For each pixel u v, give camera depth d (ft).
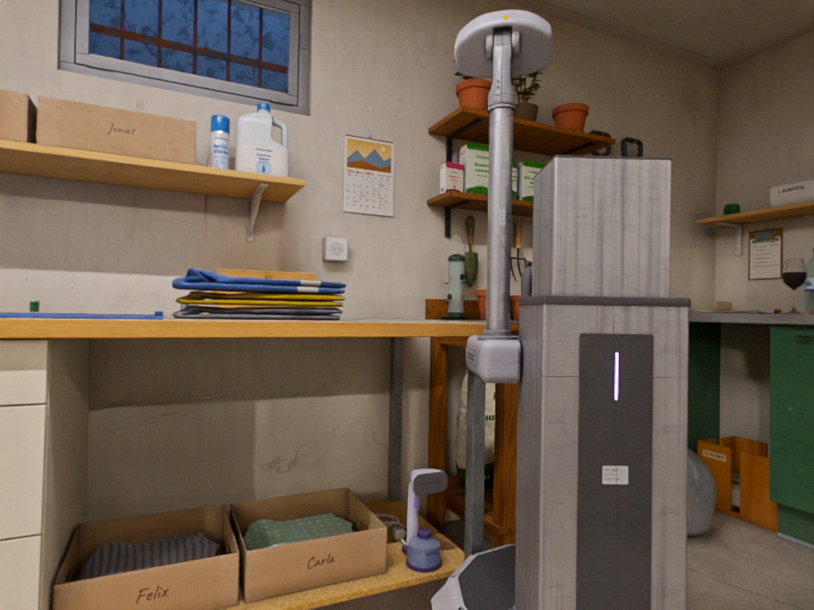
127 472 5.546
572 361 3.034
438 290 7.166
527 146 7.566
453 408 7.259
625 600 3.014
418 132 7.044
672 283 9.170
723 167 9.563
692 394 9.188
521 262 7.772
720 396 9.507
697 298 9.448
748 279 9.092
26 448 3.368
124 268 5.542
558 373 3.031
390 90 6.870
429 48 7.122
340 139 6.572
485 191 6.967
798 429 6.629
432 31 7.143
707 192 9.576
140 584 3.921
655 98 9.004
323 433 6.461
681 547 3.032
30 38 5.205
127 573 3.884
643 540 3.021
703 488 6.841
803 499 6.563
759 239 8.918
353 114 6.648
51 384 3.543
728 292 9.418
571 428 3.028
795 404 6.666
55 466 3.763
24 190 5.176
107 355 5.471
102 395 5.451
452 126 6.815
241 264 6.051
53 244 5.275
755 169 9.046
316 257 6.433
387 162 6.835
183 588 4.048
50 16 5.277
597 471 3.021
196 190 5.670
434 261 7.141
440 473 4.934
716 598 5.397
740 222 9.045
